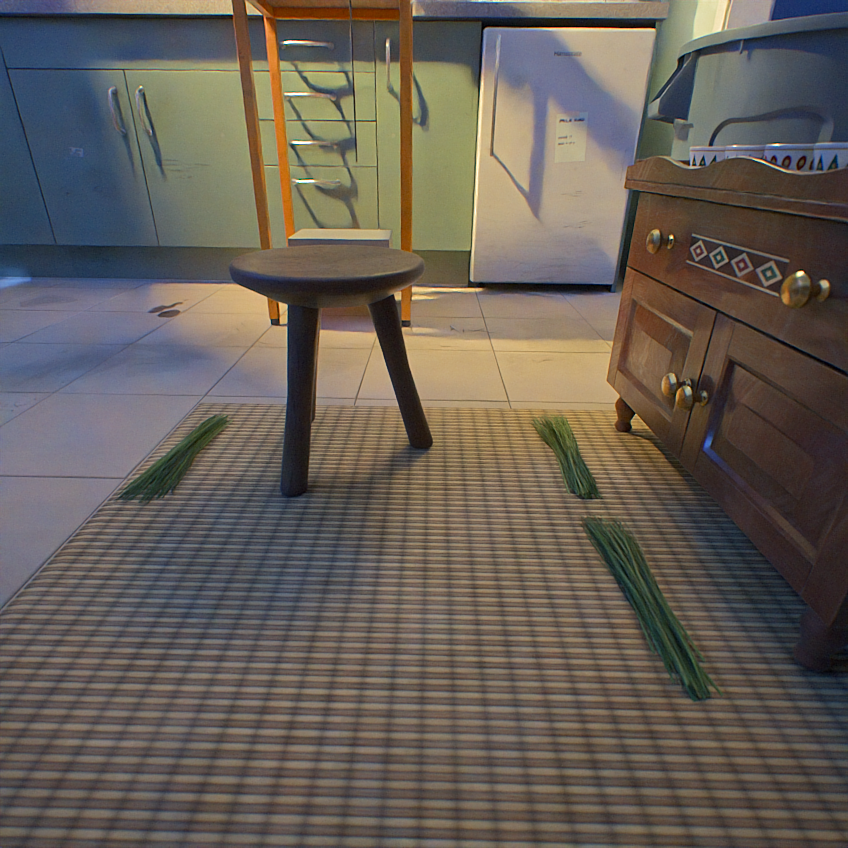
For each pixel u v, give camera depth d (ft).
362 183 6.356
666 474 2.903
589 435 3.301
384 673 1.768
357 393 3.899
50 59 5.862
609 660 1.824
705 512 2.595
